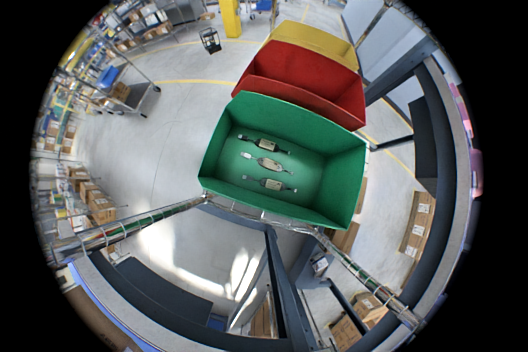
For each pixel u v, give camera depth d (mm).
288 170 342
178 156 913
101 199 654
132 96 743
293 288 293
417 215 740
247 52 967
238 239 885
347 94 251
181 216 892
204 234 886
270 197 331
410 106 220
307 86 322
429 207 573
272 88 201
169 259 870
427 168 164
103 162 916
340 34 1025
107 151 922
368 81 872
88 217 616
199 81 947
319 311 829
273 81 179
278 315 180
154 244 876
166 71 965
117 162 914
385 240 869
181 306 191
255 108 225
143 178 905
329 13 1098
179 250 876
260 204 192
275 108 204
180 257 873
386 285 819
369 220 885
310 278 724
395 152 918
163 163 911
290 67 268
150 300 91
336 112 193
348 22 869
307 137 274
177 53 983
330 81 257
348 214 179
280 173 342
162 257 869
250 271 870
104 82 326
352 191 189
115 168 911
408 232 805
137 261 253
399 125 937
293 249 880
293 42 201
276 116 232
